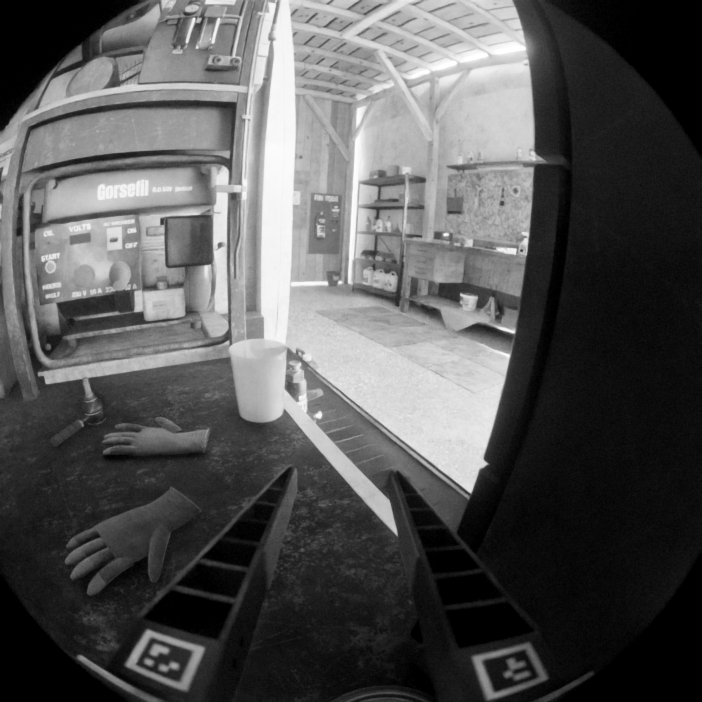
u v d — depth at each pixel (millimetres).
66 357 689
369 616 287
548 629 114
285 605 294
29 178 725
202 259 829
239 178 729
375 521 425
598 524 101
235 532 110
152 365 848
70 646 144
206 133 675
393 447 844
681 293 69
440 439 1579
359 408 1031
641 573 76
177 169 715
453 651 53
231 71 603
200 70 565
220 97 622
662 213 69
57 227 594
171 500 406
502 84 2755
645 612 63
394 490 152
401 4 1762
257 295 1488
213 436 587
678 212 62
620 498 93
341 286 5855
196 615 69
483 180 3387
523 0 68
